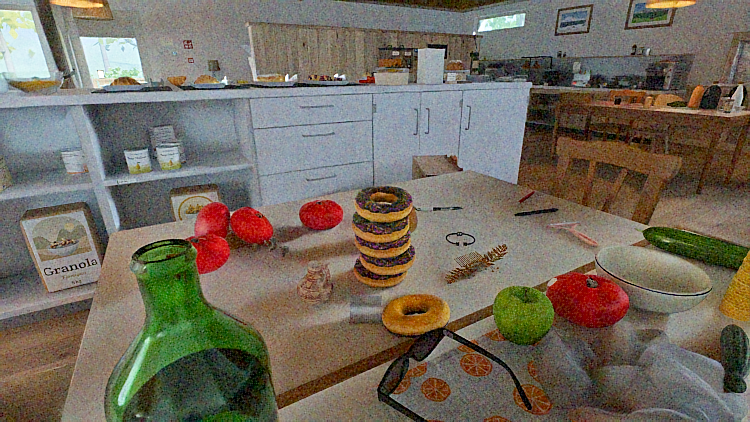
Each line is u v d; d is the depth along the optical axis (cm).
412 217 84.0
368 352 51.3
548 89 715.0
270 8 725.7
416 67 539.0
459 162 270.2
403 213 61.9
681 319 55.6
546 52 773.9
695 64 562.4
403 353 49.5
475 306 61.3
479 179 133.0
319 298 59.0
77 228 172.8
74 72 604.9
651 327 54.0
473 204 108.1
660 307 53.8
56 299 170.6
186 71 687.5
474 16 924.1
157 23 642.7
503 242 84.1
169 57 667.2
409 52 476.0
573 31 715.2
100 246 183.2
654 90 566.1
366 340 53.6
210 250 68.8
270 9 726.3
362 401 42.1
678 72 561.2
